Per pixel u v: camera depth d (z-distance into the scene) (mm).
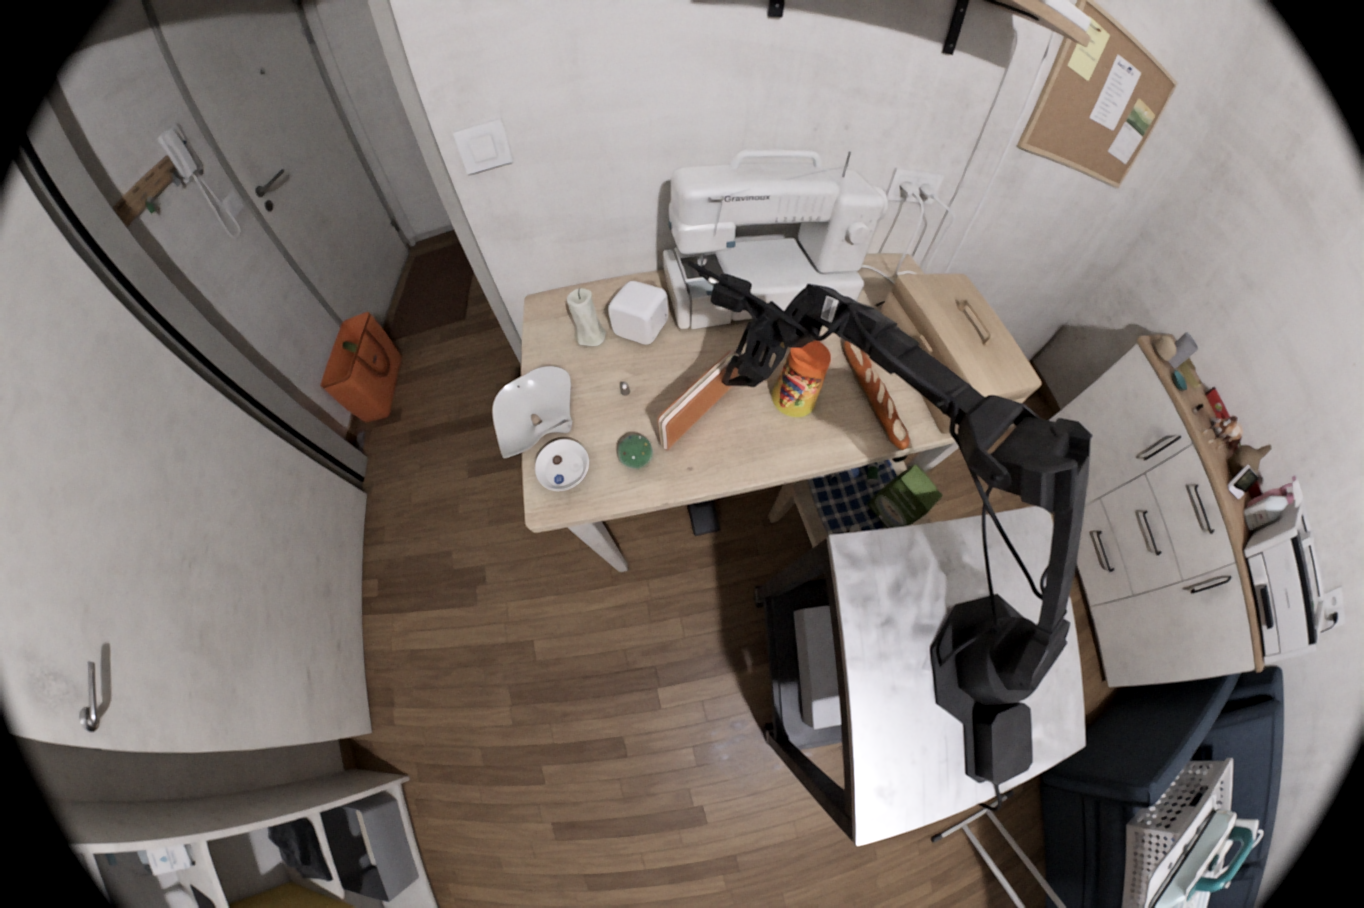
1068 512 266
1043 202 770
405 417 1556
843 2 375
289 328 1098
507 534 1342
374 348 1455
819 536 895
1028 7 214
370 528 1329
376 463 1456
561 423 684
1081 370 1364
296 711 692
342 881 512
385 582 1239
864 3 373
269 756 578
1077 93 437
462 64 381
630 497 631
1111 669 944
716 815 939
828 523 907
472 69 394
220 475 654
